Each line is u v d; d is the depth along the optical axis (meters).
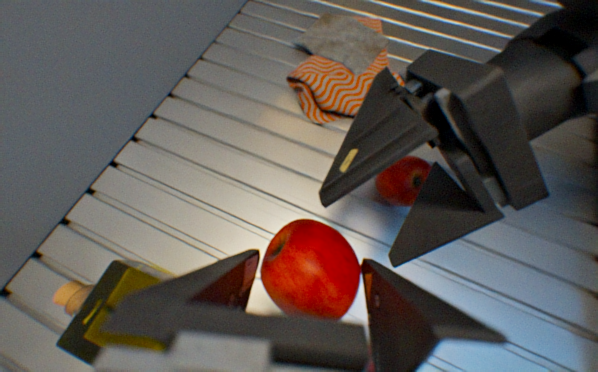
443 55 0.139
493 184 0.142
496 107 0.111
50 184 0.297
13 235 0.281
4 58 0.222
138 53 0.336
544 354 0.265
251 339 0.057
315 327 0.060
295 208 0.344
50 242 0.314
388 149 0.132
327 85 0.371
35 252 0.416
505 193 0.149
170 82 0.406
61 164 0.299
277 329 0.059
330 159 0.362
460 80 0.115
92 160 0.334
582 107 0.125
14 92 0.237
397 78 0.407
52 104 0.268
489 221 0.152
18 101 0.242
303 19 0.488
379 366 0.109
